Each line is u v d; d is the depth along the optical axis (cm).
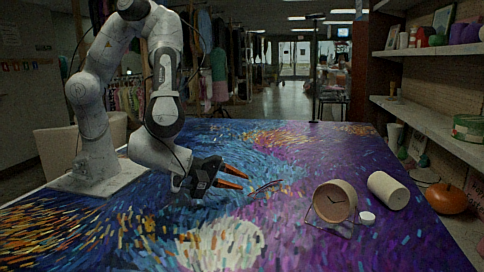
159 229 64.6
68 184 87.7
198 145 130.1
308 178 90.1
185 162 71.4
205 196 80.8
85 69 86.2
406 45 147.5
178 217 69.9
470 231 87.7
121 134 242.1
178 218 69.4
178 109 65.2
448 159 123.9
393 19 179.5
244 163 105.5
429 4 139.9
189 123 177.0
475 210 97.0
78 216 69.8
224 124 170.1
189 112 609.2
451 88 121.3
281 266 51.4
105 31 79.9
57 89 346.0
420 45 123.2
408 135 178.2
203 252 56.3
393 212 66.9
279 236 60.9
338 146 120.9
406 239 55.9
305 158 108.2
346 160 104.1
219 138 140.3
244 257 54.5
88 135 86.8
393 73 191.7
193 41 377.7
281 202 75.8
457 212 93.6
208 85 416.5
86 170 90.4
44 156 211.7
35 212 71.4
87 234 61.9
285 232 62.2
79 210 73.0
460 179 112.5
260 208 73.2
